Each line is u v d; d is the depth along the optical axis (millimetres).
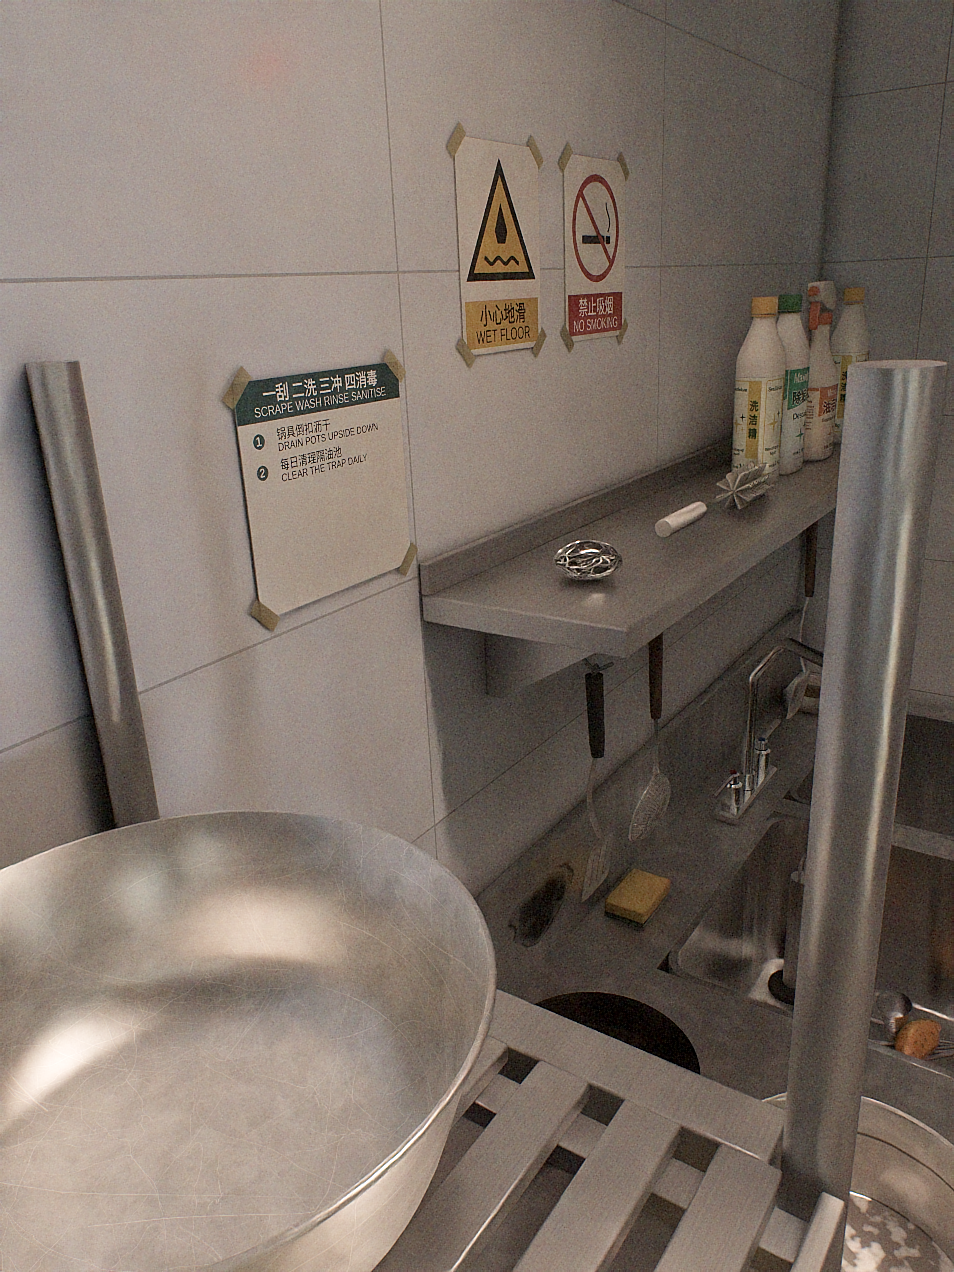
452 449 1031
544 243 1116
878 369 333
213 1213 449
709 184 1468
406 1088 498
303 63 781
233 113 732
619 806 1504
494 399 1082
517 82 1024
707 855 1604
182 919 575
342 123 826
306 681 900
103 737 697
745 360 1392
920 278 1896
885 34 1807
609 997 1236
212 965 577
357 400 891
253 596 828
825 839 399
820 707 391
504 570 1096
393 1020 532
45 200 623
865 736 376
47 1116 501
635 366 1359
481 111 981
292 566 855
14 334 620
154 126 679
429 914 517
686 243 1433
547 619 939
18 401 629
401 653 1014
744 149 1558
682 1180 472
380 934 547
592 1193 453
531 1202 1011
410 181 909
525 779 1283
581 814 1398
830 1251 424
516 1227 985
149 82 671
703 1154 487
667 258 1389
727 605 1839
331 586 902
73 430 625
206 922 578
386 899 544
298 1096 513
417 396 968
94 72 637
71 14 618
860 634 363
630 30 1201
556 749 1344
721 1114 494
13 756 666
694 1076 518
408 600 1009
